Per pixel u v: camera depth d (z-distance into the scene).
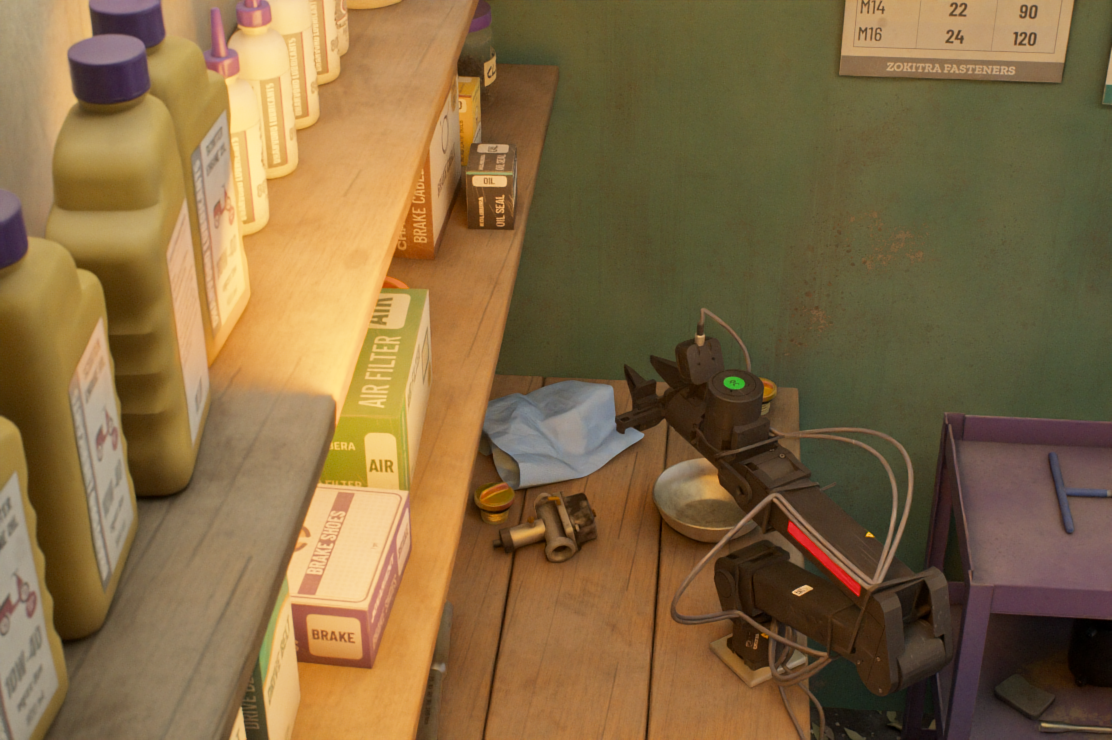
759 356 2.814
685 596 2.276
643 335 2.812
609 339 2.821
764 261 2.725
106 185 0.956
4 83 1.094
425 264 1.939
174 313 0.993
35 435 0.859
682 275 2.750
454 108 2.008
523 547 2.357
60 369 0.855
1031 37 2.493
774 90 2.577
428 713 2.066
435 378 1.756
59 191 0.961
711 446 2.071
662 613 2.249
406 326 1.644
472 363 1.778
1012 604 2.419
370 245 1.275
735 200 2.675
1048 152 2.592
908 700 3.012
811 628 2.011
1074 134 2.574
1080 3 2.471
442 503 1.590
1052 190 2.623
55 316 0.849
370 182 1.354
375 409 1.533
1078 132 2.571
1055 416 2.827
